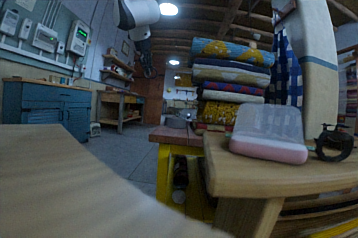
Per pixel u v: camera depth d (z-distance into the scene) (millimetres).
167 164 523
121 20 370
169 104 8755
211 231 62
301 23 521
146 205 81
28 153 102
